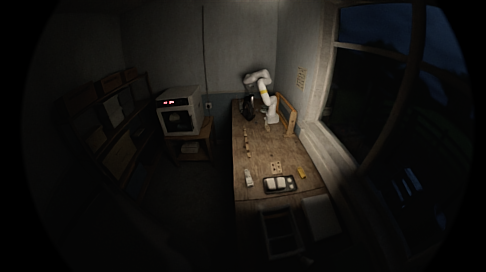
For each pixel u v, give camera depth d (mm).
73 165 555
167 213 1270
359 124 2820
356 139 1948
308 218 561
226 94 1933
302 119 1129
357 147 2163
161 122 1483
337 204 582
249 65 1727
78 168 616
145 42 1298
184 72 1665
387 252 190
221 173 1895
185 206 1398
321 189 744
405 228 642
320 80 860
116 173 964
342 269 231
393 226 255
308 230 531
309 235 506
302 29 896
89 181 733
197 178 1788
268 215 508
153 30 1233
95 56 782
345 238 442
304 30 871
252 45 1572
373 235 295
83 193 599
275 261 411
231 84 1856
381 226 305
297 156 1011
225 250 999
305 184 790
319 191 733
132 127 1713
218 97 1945
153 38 1298
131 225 297
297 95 1192
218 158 2147
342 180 596
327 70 807
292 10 967
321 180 805
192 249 295
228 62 1674
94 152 709
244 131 1271
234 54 1620
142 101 1706
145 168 1680
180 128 1717
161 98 1360
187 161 2049
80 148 686
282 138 1205
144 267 179
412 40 175
